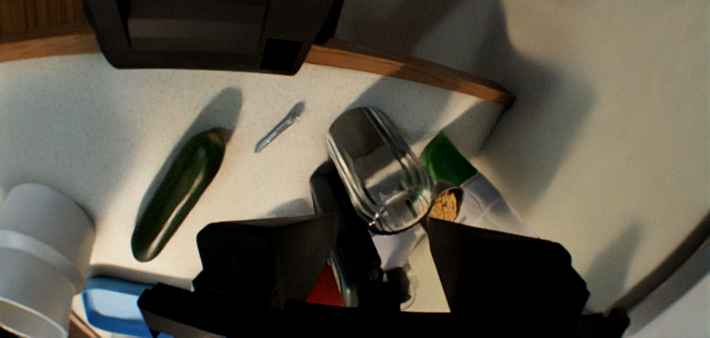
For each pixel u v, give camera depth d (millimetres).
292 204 311
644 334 143
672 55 132
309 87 225
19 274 125
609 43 188
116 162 202
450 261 115
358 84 238
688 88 124
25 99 129
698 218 120
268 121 234
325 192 273
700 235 117
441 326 56
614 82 191
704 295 100
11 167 151
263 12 64
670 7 121
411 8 481
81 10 530
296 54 79
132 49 60
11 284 115
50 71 130
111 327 346
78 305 308
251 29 67
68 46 123
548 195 268
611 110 198
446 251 120
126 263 286
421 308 465
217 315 83
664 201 152
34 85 128
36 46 109
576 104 232
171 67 75
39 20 467
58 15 497
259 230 86
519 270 74
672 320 122
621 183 192
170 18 56
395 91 254
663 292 134
